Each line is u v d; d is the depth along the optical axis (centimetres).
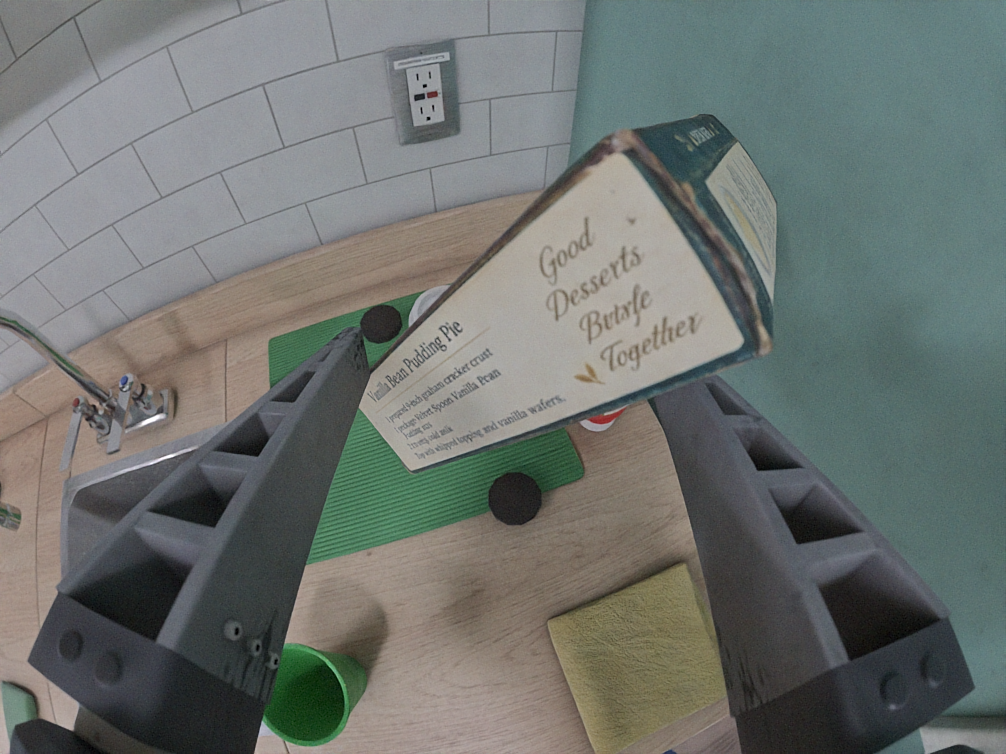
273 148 35.9
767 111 21.5
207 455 5.7
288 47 28.1
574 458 43.7
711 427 6.9
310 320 53.4
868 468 22.0
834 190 19.3
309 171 40.0
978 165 9.9
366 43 30.9
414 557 38.6
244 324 51.3
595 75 38.1
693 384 7.8
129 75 22.0
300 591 36.1
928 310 15.5
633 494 42.1
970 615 12.8
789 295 26.0
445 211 51.1
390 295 55.6
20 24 10.5
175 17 20.4
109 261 35.3
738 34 20.2
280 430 6.3
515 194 53.8
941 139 11.3
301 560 6.4
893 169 14.9
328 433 7.9
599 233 5.4
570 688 31.3
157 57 22.3
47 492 37.8
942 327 14.8
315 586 36.5
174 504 5.0
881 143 14.9
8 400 36.7
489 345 7.6
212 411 46.1
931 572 16.6
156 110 26.2
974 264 12.0
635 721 29.0
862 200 17.6
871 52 12.6
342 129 37.6
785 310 26.8
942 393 15.5
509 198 52.6
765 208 7.9
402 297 54.8
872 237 17.9
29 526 34.5
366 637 34.2
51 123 19.9
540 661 33.6
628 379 6.3
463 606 36.3
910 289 16.4
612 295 5.7
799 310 25.5
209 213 38.2
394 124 39.5
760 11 17.6
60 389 42.0
